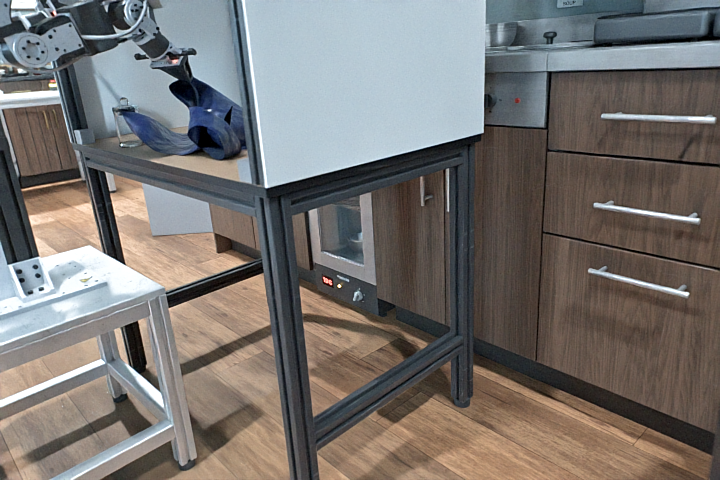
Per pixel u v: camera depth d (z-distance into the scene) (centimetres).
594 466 124.6
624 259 120.1
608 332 127.6
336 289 208.1
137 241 302.0
